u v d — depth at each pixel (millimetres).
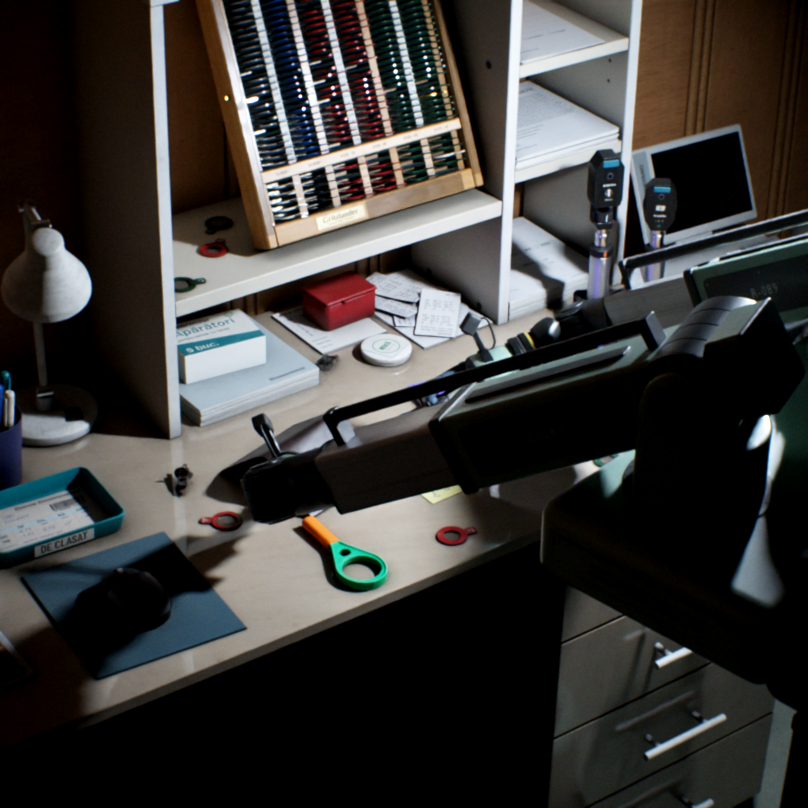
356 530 2543
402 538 2530
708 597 1877
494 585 2737
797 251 2218
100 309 2769
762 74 3415
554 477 2648
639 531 1945
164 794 3210
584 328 2614
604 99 2959
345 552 2495
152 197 2530
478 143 2875
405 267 3120
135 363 2725
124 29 2456
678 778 2966
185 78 2742
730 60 3353
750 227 2321
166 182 2515
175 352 2646
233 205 2846
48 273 2389
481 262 2960
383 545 2517
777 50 3410
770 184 3559
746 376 1876
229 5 2653
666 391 1870
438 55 2838
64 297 2407
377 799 3212
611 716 2791
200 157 2817
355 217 2765
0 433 2540
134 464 2657
